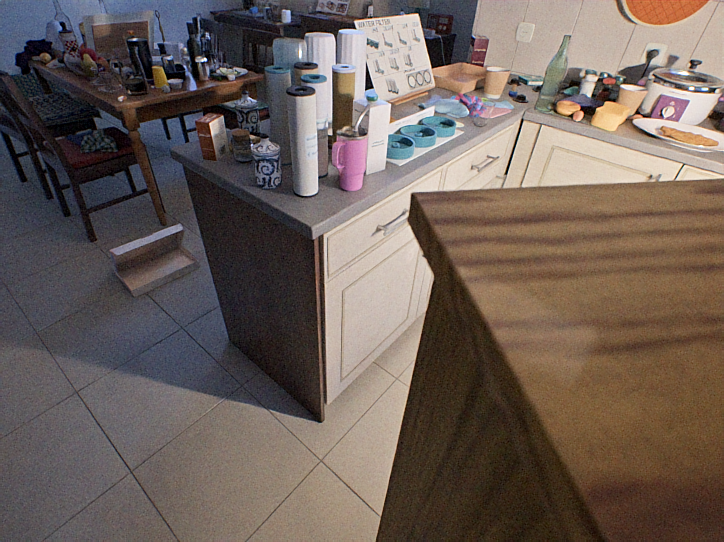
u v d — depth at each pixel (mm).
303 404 1484
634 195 223
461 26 3345
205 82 2221
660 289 159
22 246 2171
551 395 118
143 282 1990
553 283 159
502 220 195
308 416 1470
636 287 159
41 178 2474
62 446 1336
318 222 879
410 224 219
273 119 1016
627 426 111
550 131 1589
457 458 242
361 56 1273
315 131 877
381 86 1522
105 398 1484
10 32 3351
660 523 92
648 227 197
